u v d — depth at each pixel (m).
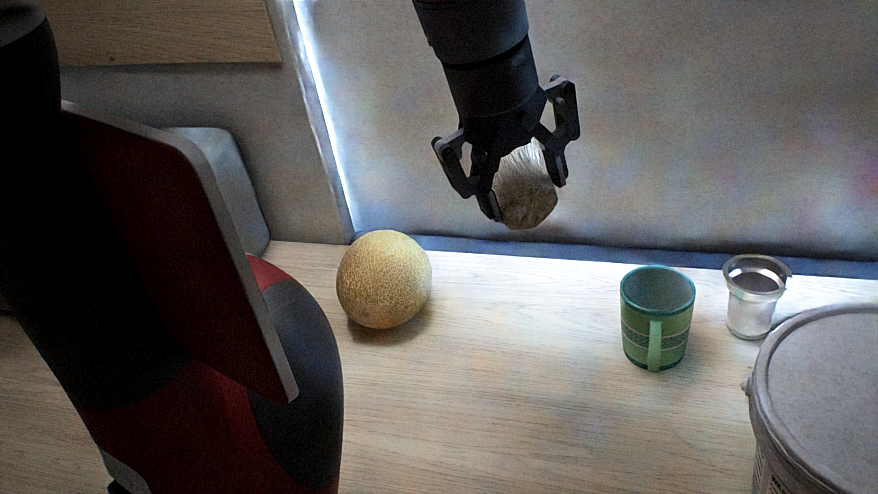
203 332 0.359
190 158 0.276
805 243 1.008
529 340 0.942
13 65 0.289
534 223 0.674
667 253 1.056
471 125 0.579
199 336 0.367
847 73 0.847
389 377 0.920
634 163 1.000
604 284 1.016
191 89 1.062
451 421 0.848
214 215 0.290
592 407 0.839
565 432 0.815
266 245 1.183
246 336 0.334
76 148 0.323
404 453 0.819
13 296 0.342
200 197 0.283
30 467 0.871
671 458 0.770
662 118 0.947
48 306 0.344
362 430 0.855
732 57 0.873
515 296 1.019
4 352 1.064
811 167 0.934
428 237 1.169
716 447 0.774
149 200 0.304
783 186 0.962
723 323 0.924
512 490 0.762
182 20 0.983
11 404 0.968
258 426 0.458
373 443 0.837
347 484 0.795
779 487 0.596
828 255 1.010
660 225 1.054
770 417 0.564
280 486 0.466
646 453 0.779
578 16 0.891
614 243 1.097
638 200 1.037
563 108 0.614
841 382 0.585
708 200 1.006
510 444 0.811
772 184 0.965
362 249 0.939
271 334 0.337
